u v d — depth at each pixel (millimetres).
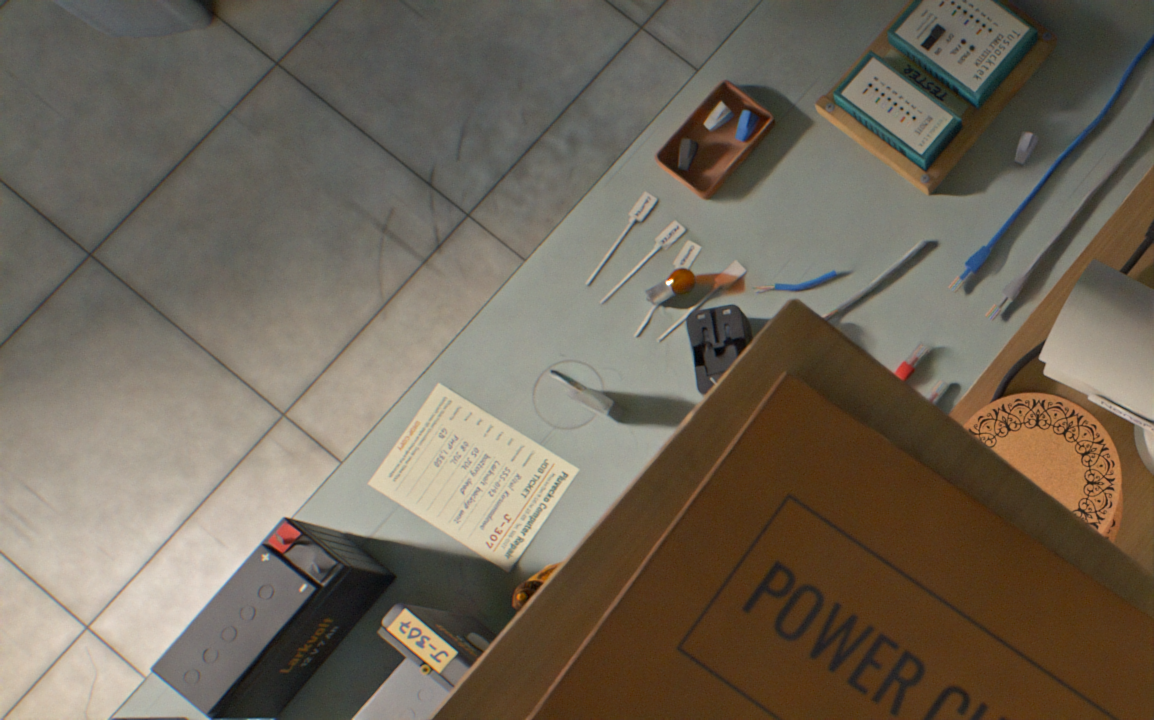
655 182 1169
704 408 377
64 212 1963
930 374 1142
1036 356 751
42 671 1841
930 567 358
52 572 1866
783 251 1160
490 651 364
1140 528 738
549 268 1153
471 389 1131
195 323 1936
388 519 1110
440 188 1982
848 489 362
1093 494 727
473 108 2006
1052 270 1162
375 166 1986
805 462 363
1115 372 637
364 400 1921
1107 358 636
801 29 1198
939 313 1153
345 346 1935
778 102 1185
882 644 354
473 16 2033
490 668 363
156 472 1895
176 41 2016
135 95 1998
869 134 1162
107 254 1952
